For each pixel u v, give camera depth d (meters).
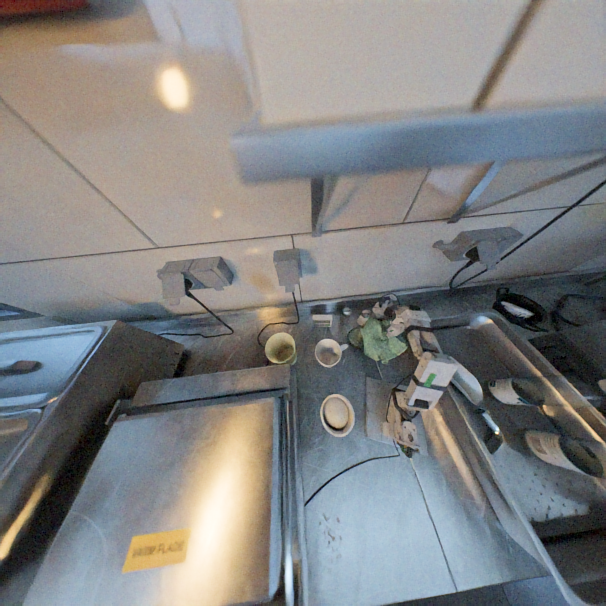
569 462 0.298
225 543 0.209
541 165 0.277
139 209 0.265
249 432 0.276
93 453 0.302
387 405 0.422
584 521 0.305
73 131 0.187
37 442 0.244
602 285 0.698
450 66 0.085
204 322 0.586
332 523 0.325
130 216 0.272
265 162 0.084
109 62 0.153
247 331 0.597
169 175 0.231
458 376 0.458
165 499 0.234
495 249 0.356
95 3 0.131
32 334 0.347
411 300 0.624
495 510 0.317
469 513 0.325
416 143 0.085
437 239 0.398
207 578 0.194
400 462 0.373
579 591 0.231
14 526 0.218
